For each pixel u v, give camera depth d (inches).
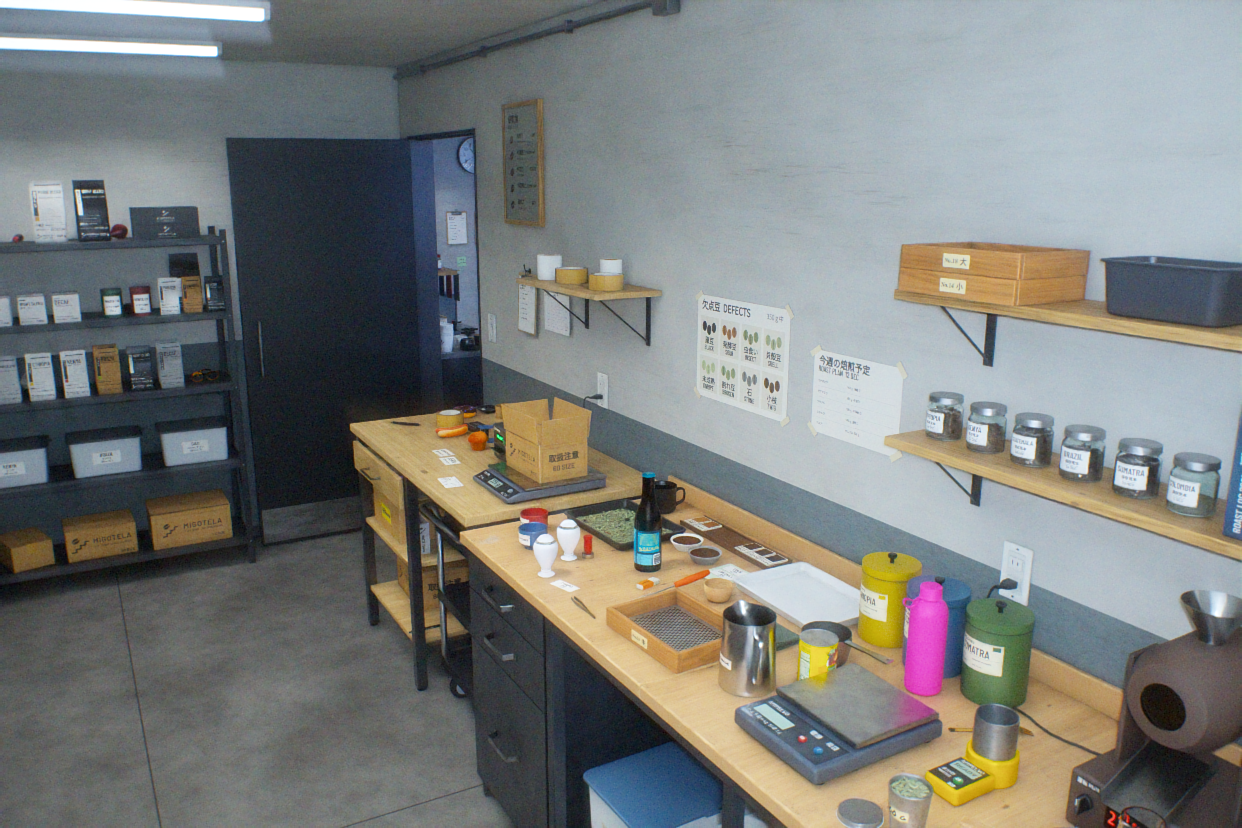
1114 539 70.13
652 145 117.69
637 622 86.39
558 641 92.48
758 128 99.92
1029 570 76.73
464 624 127.11
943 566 84.94
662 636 83.75
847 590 92.49
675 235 115.65
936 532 85.21
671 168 114.71
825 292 94.10
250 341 186.68
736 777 65.79
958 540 83.11
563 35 133.98
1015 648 71.40
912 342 85.09
